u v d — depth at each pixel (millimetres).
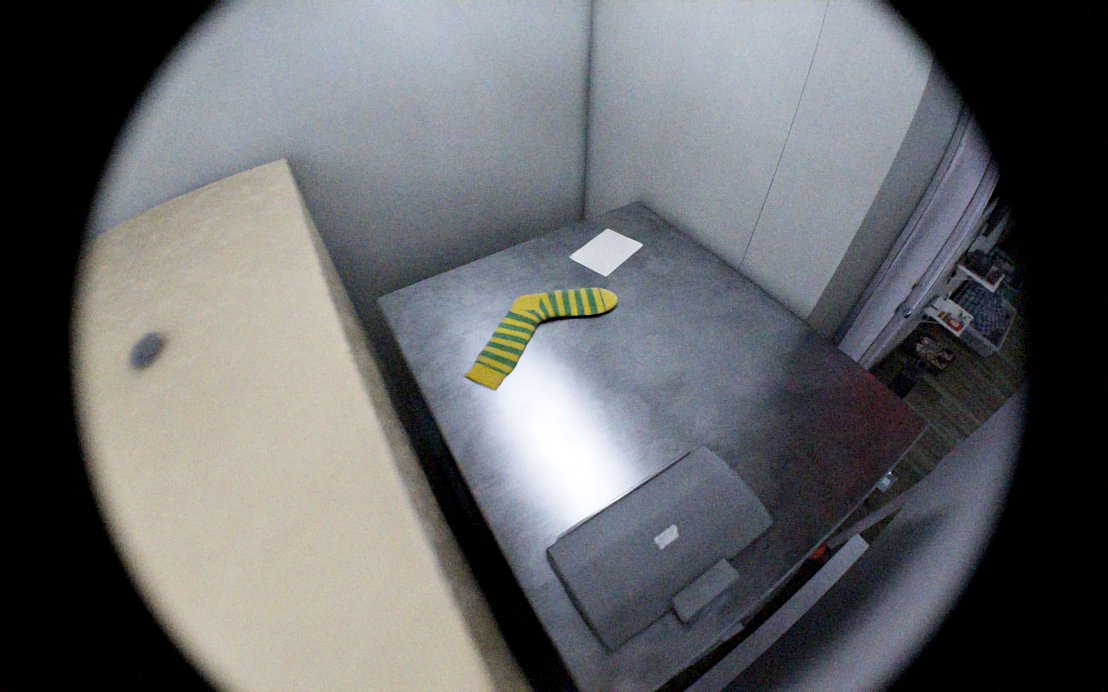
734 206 934
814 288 841
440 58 927
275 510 358
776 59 697
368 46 831
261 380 455
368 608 308
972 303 2868
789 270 877
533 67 1058
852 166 669
